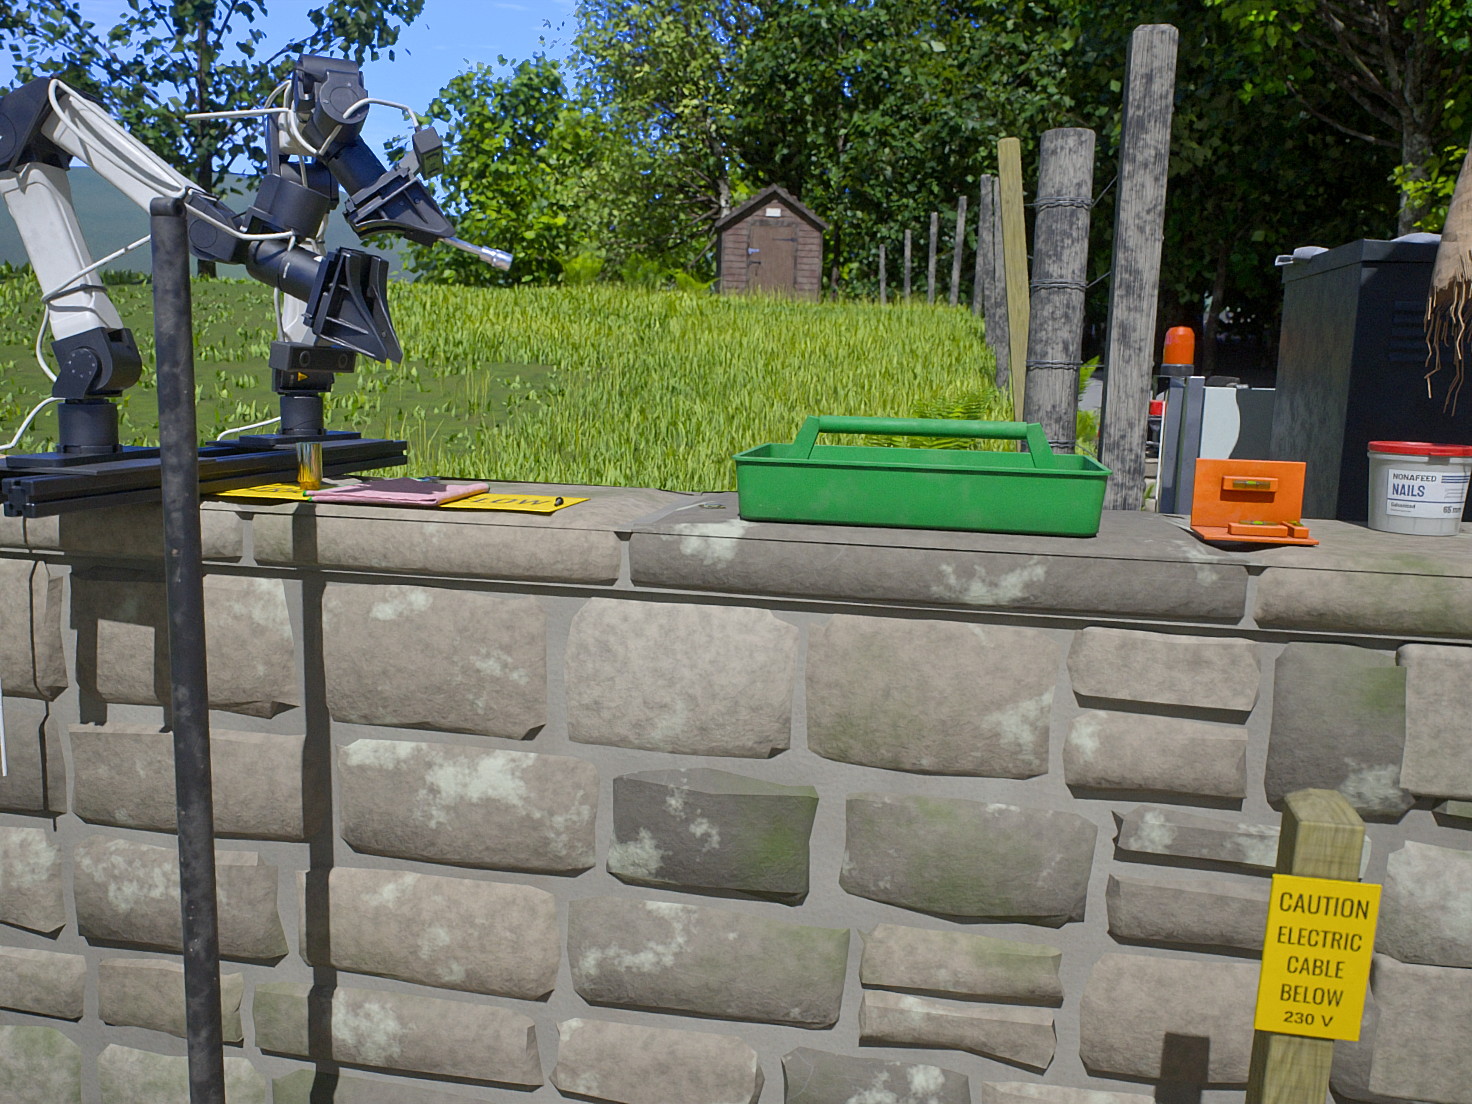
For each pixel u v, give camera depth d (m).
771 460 1.345
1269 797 1.276
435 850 1.464
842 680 1.338
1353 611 1.218
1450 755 1.218
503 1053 1.486
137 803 1.542
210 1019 1.251
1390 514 1.415
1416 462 1.409
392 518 1.408
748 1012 1.417
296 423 1.773
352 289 1.298
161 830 1.556
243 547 1.460
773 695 1.354
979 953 1.352
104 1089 1.617
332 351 1.369
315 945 1.518
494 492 1.597
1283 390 2.973
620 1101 1.465
